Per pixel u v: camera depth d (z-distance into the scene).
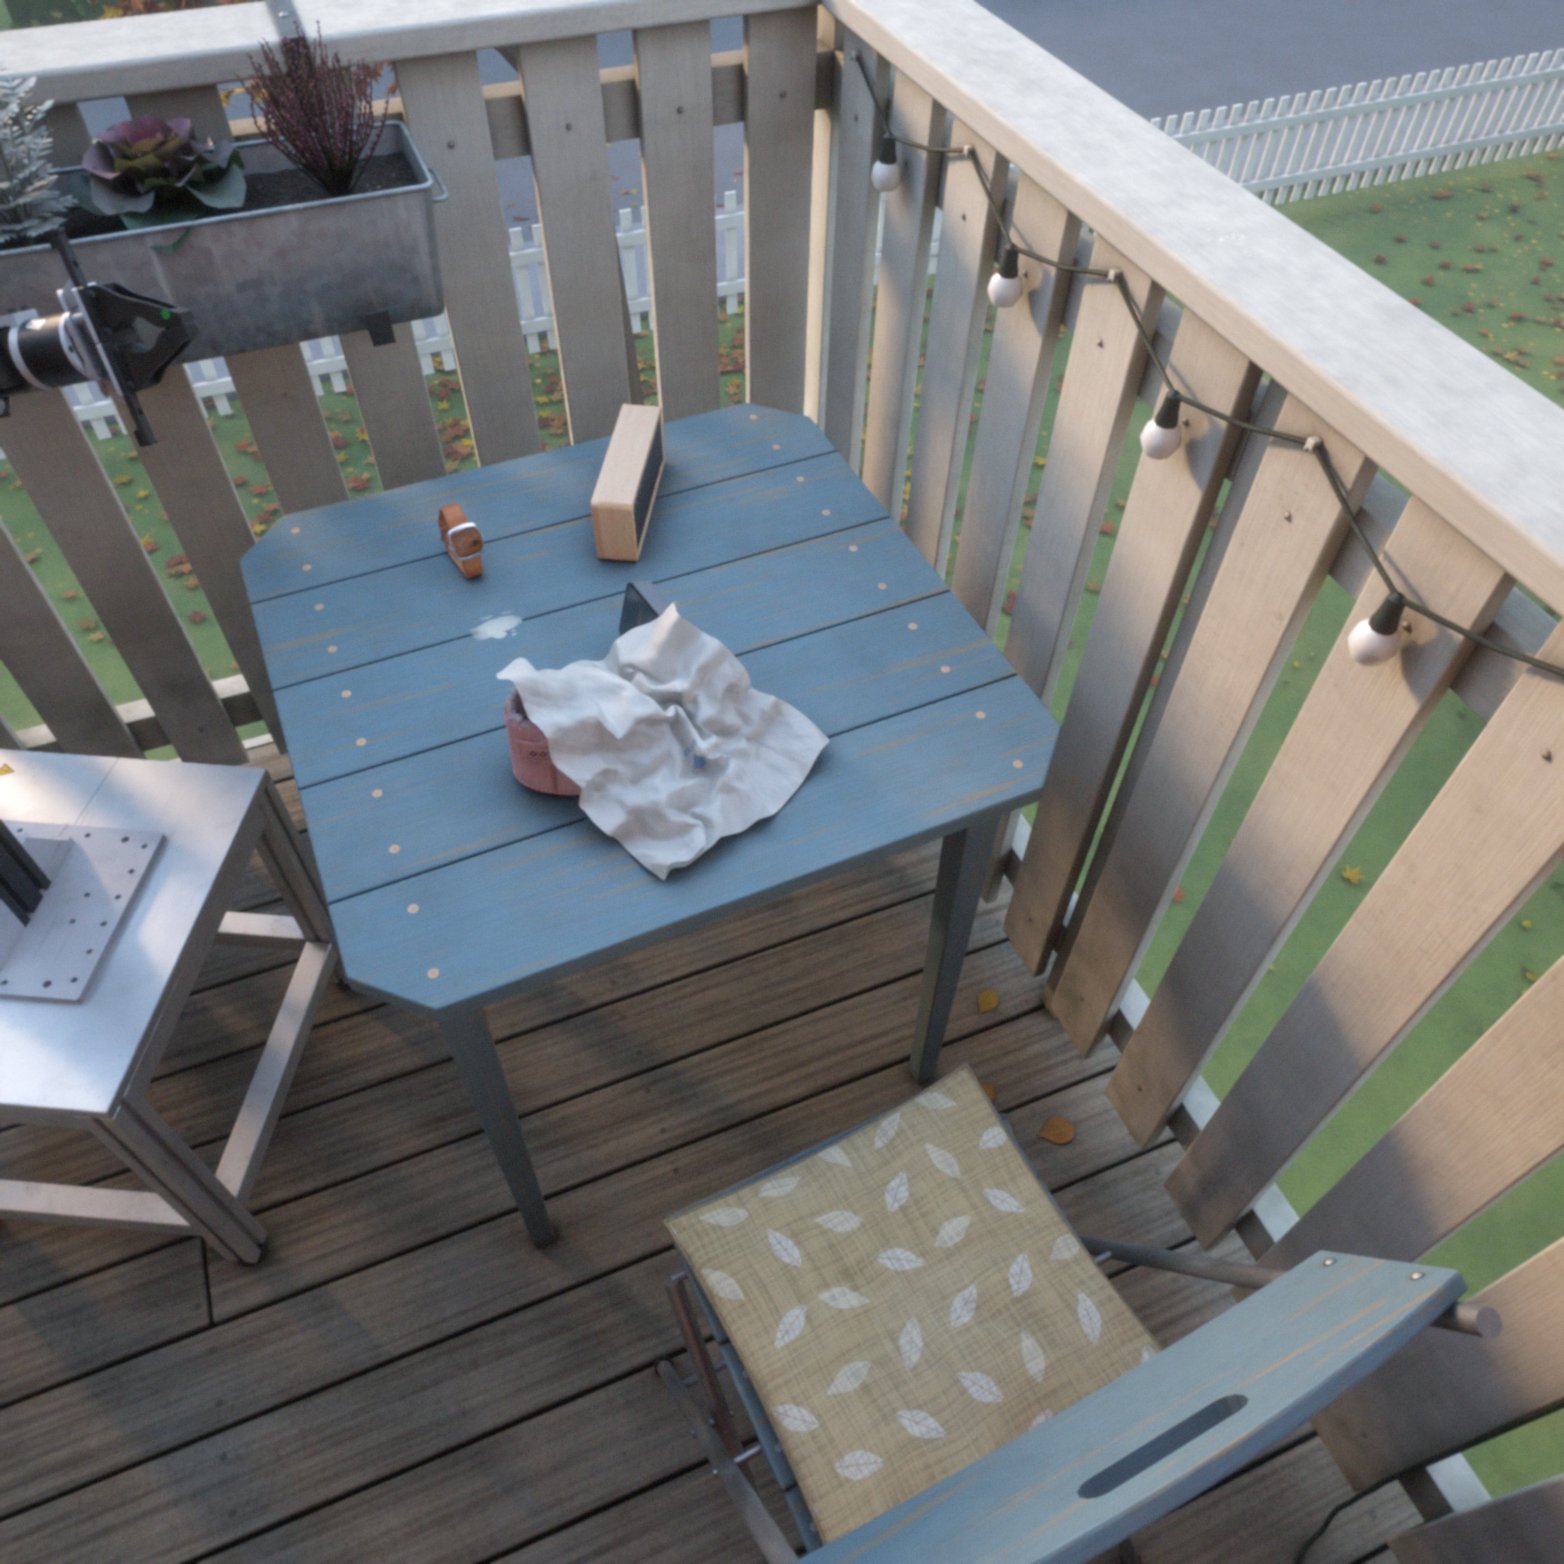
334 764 1.123
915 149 1.376
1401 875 0.987
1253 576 1.050
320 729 1.151
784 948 1.841
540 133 1.450
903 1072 1.712
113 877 1.325
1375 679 0.951
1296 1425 0.651
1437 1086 1.020
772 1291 1.040
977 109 1.199
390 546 1.326
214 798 1.411
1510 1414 1.055
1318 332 0.917
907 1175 1.100
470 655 1.218
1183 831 1.269
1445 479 0.810
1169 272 1.005
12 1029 1.216
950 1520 0.689
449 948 0.997
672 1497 1.370
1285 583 1.015
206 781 1.427
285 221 1.218
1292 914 1.140
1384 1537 1.355
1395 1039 1.058
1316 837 1.072
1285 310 0.937
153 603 1.709
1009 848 1.731
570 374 1.700
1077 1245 1.078
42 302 1.189
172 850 1.362
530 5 1.341
